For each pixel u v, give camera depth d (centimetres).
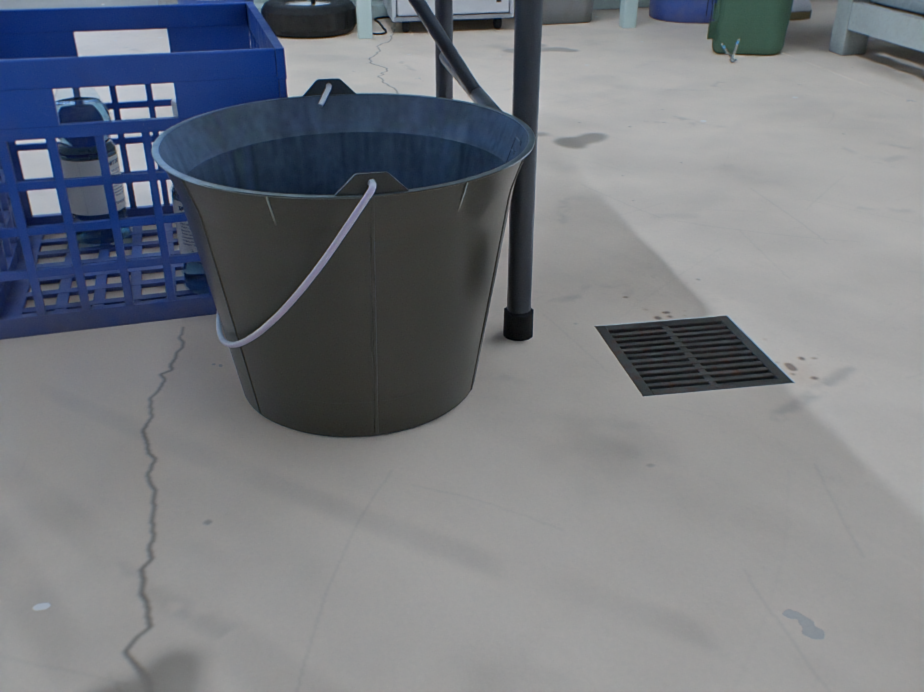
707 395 88.9
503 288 110.8
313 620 63.5
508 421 85.0
